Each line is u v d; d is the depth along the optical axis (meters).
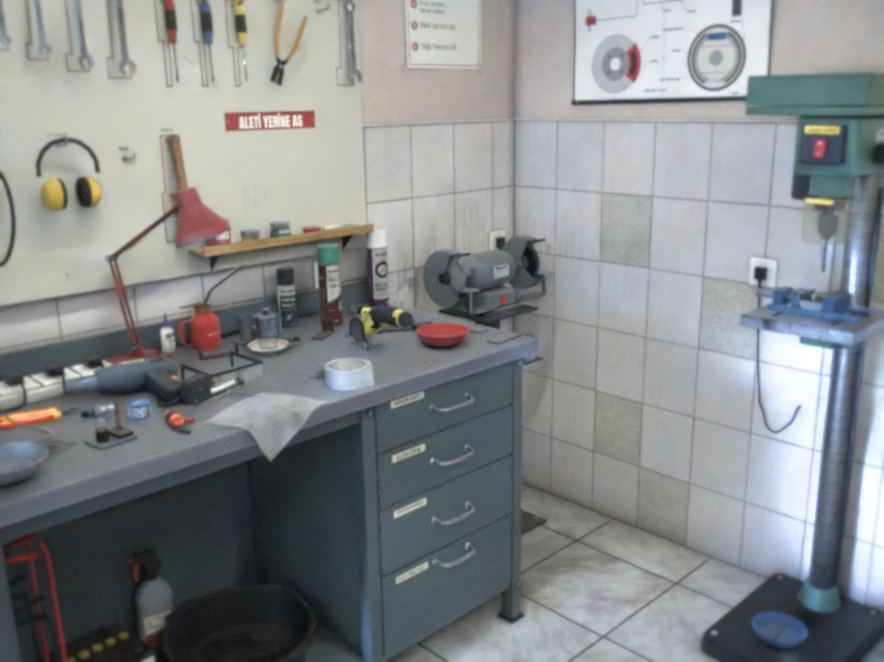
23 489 1.492
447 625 2.578
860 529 2.544
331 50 2.530
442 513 2.282
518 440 2.456
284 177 2.495
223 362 2.202
